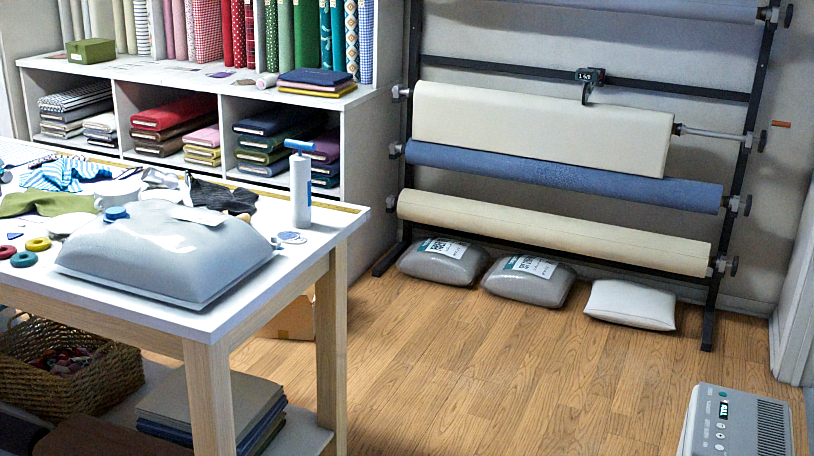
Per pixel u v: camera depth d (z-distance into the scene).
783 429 1.804
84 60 3.758
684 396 2.864
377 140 3.586
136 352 2.454
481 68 3.529
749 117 3.111
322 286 2.152
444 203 3.538
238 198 2.137
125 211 1.696
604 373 2.994
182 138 3.650
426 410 2.742
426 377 2.933
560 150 3.254
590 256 3.632
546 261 3.571
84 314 1.761
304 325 3.123
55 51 4.113
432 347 3.132
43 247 1.803
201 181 2.183
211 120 4.060
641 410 2.777
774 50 3.046
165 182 2.232
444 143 3.459
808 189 3.164
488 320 3.349
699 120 3.264
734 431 1.794
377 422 2.670
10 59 3.851
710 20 2.884
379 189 3.721
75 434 2.103
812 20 2.951
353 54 3.500
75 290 1.634
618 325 3.343
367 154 3.509
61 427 2.128
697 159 3.326
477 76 3.593
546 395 2.848
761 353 3.160
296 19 3.569
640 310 3.273
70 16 4.102
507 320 3.354
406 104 3.792
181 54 3.902
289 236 1.921
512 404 2.791
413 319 3.337
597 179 3.215
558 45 3.389
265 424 2.206
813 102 3.056
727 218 3.296
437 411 2.739
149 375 2.574
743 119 3.190
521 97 3.267
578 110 3.169
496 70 3.504
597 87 3.388
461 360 3.050
